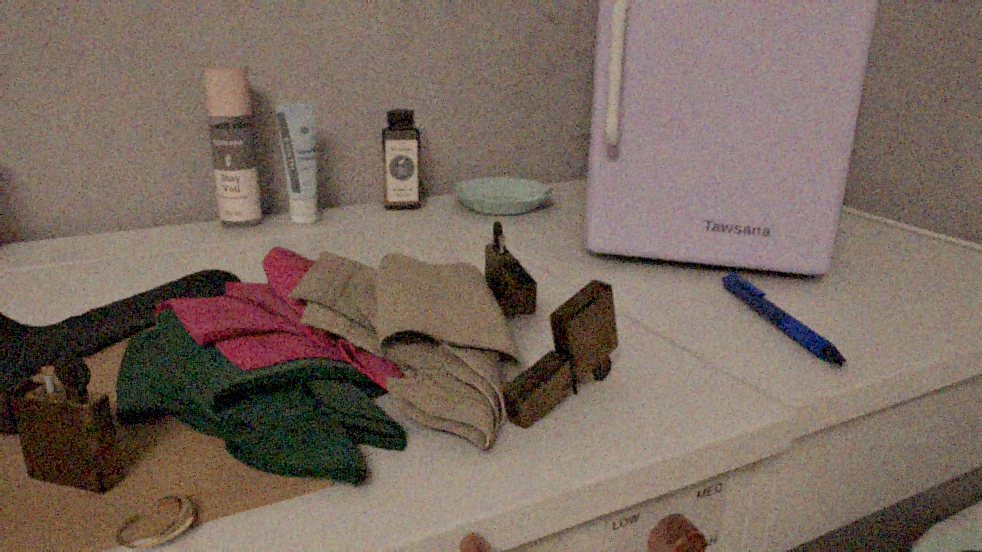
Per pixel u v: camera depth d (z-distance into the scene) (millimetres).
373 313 425
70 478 307
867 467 480
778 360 441
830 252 541
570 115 865
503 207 709
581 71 854
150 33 642
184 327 408
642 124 547
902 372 431
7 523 289
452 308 430
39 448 306
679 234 565
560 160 878
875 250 641
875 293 545
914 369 436
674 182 554
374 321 416
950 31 672
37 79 614
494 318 427
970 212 680
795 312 510
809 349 450
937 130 695
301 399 363
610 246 584
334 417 341
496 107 818
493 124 822
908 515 728
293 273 467
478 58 790
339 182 761
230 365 370
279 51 695
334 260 496
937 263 611
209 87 629
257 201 672
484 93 806
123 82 644
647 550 396
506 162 845
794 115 516
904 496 515
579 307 374
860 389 415
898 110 725
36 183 637
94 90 635
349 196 771
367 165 769
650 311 507
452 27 766
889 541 751
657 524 392
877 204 759
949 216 698
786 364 436
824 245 539
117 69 639
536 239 655
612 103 518
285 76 704
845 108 506
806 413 398
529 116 840
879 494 498
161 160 677
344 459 319
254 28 679
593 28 844
